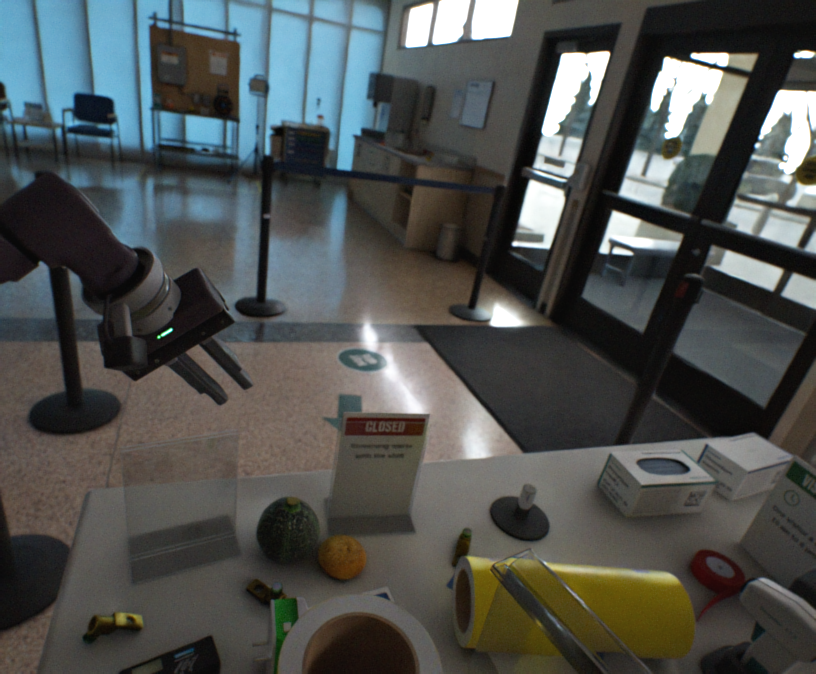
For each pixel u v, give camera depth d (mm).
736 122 2851
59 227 372
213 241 4737
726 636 798
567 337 3918
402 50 7339
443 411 2681
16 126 7110
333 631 393
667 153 3296
